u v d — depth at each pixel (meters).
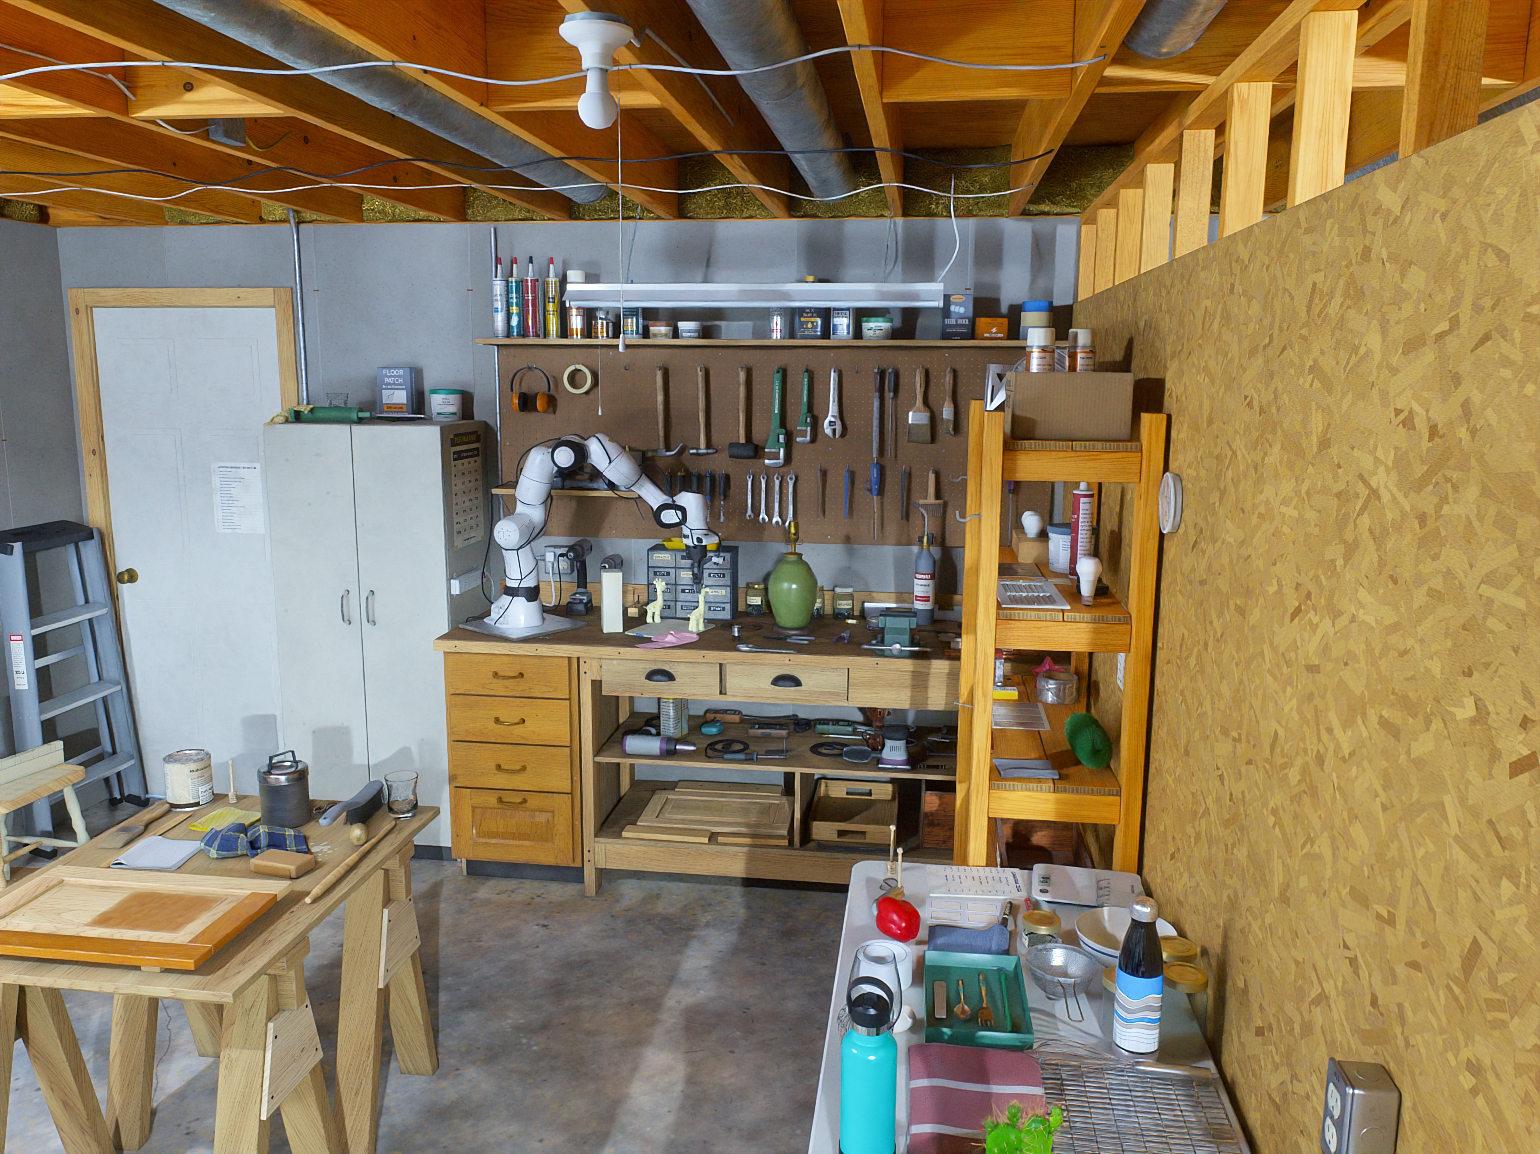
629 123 3.532
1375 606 1.263
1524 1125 0.926
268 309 4.468
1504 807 0.973
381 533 4.093
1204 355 2.083
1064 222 4.010
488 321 4.346
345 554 4.125
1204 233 2.409
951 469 4.178
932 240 4.079
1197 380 2.132
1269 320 1.690
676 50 2.313
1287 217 1.619
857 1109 1.501
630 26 1.964
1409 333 1.195
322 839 2.703
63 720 4.634
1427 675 1.128
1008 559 3.132
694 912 3.905
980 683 2.477
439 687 4.161
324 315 4.429
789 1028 3.225
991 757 2.691
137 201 4.357
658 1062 3.064
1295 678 1.525
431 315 4.372
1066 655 3.735
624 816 4.169
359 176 3.544
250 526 4.624
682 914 3.890
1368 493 1.292
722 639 3.920
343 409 4.126
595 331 4.141
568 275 4.149
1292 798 1.522
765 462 4.219
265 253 4.420
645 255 4.225
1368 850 1.262
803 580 3.941
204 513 4.648
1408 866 1.159
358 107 2.699
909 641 3.574
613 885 4.104
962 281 4.089
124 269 4.508
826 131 2.856
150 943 2.137
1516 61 2.142
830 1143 1.624
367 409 4.468
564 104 2.390
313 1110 2.414
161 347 4.549
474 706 3.950
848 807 4.247
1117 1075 1.785
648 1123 2.817
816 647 3.818
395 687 4.184
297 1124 2.440
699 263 4.203
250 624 4.696
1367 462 1.298
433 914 3.878
